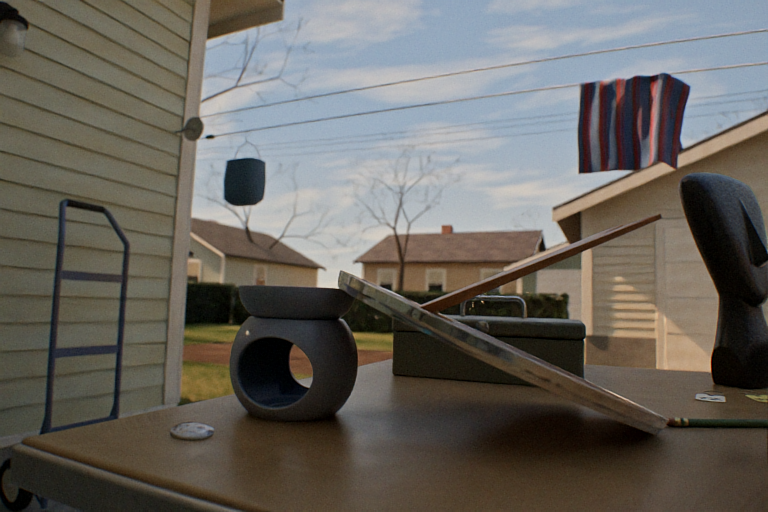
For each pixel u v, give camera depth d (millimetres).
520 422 422
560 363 606
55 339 1812
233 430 367
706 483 273
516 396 545
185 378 4869
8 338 1921
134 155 2489
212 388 4385
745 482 273
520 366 314
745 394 571
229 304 15217
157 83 2615
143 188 2548
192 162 2839
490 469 298
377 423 406
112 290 2367
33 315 2015
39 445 307
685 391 592
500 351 316
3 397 1894
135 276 2498
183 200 2773
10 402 1916
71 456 292
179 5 2755
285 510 230
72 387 2167
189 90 2814
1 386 1893
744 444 354
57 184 2117
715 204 640
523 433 385
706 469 298
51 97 2091
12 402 1923
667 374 748
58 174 2126
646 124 1725
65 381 2141
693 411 474
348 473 284
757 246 634
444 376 655
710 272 657
